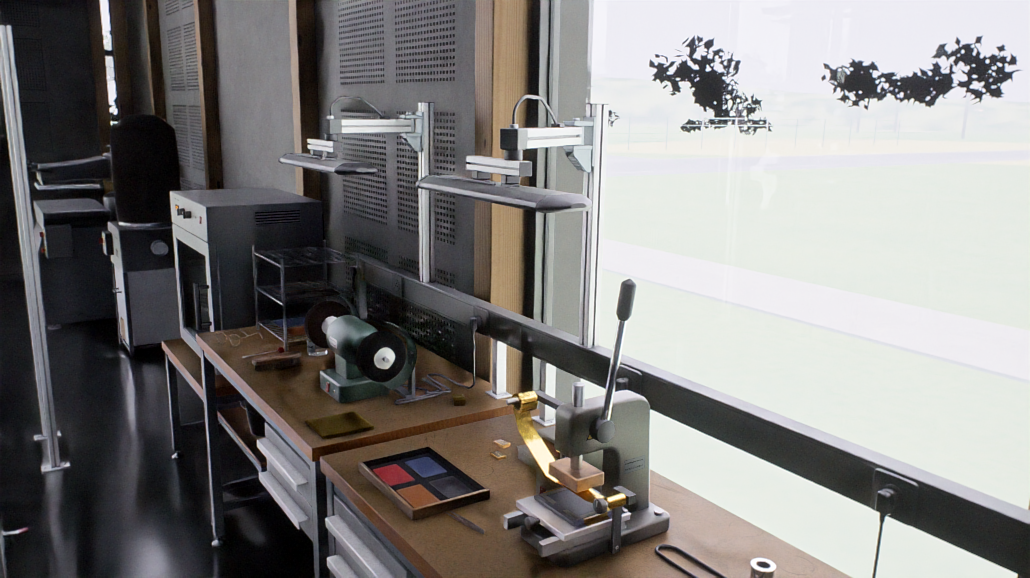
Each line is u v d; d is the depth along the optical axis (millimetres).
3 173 8032
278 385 2641
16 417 4720
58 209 6429
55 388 5207
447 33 2964
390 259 3583
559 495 1733
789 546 1713
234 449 4335
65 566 3219
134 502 3743
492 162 1773
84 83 8266
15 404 4922
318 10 3970
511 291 2770
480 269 2761
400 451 2152
